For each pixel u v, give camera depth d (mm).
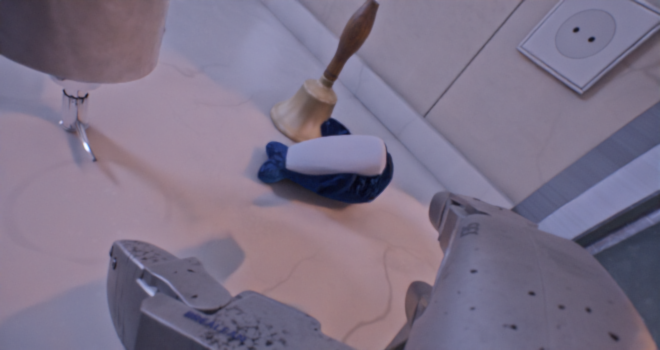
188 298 72
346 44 317
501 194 427
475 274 62
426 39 469
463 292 58
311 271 245
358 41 314
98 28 155
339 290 245
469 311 54
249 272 218
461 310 55
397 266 298
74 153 214
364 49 538
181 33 398
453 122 465
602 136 363
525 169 416
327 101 346
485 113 435
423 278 305
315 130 360
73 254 173
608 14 337
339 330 222
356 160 272
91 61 164
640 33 326
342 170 270
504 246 71
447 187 469
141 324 65
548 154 398
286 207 279
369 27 308
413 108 495
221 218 237
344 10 550
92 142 227
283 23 623
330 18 571
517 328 50
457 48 444
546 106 391
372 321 241
